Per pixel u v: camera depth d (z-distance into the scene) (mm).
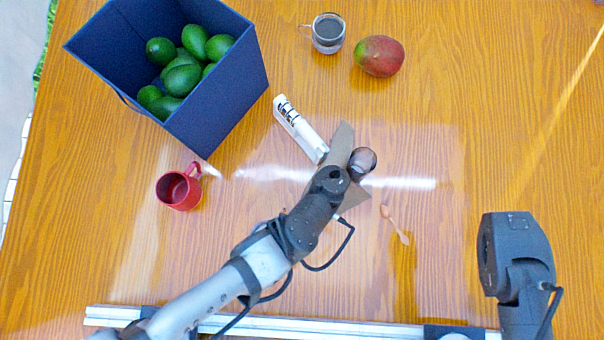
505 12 1009
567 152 917
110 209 910
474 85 963
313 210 608
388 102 957
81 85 988
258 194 911
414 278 858
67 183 928
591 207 886
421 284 855
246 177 921
